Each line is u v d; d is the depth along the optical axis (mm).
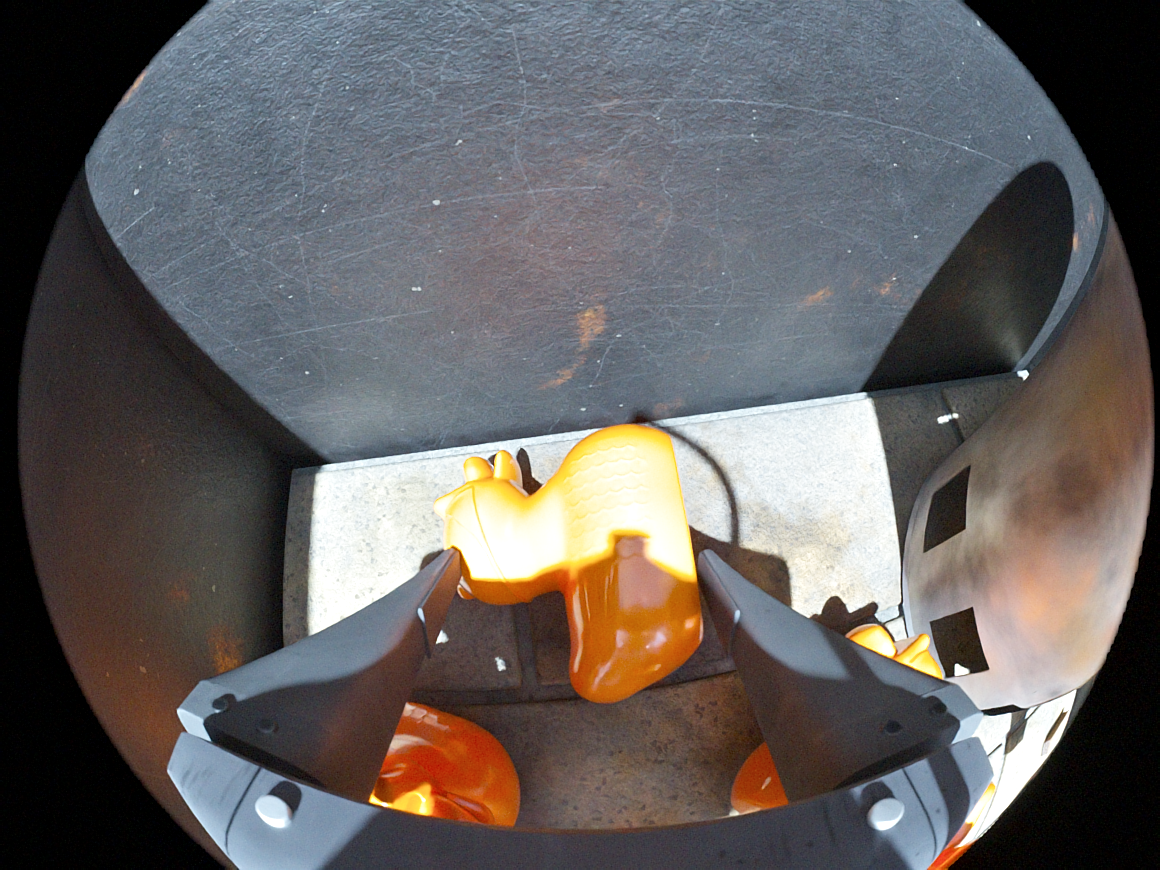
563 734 163
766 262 152
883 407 225
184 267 108
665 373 206
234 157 84
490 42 79
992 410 220
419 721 139
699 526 202
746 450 218
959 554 140
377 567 199
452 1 67
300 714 62
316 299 139
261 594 182
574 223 132
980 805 75
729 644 115
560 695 174
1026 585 95
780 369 213
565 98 96
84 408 82
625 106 99
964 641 161
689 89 95
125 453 106
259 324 141
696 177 121
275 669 73
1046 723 108
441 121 96
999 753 117
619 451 149
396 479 219
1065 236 121
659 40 83
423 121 95
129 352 110
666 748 158
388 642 94
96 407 89
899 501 200
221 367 155
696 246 144
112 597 82
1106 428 60
